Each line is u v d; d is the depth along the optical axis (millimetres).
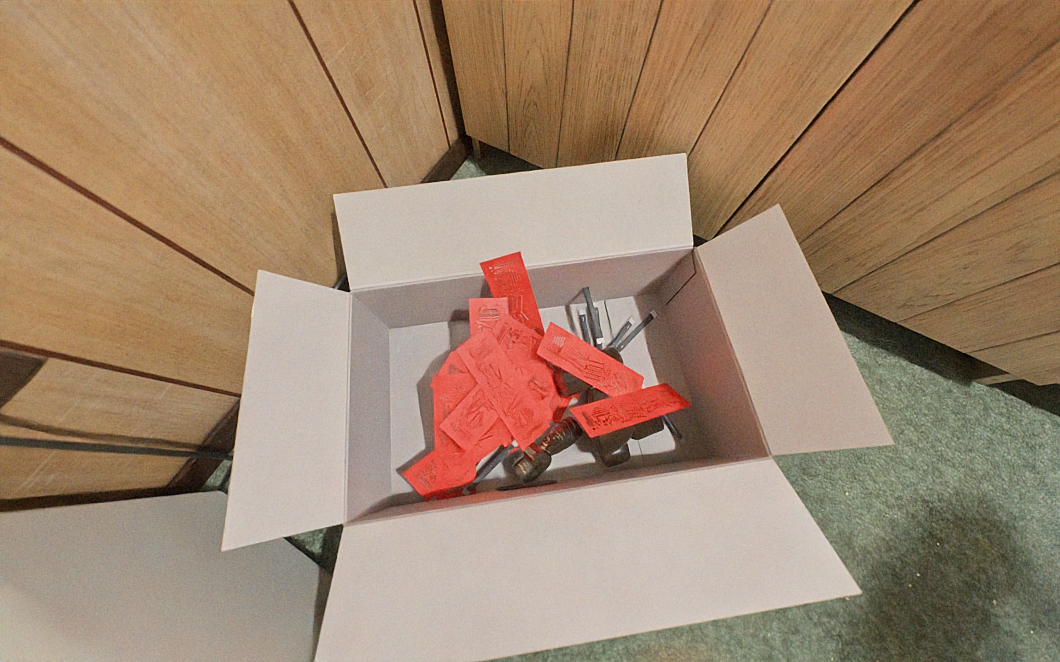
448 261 500
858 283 539
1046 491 548
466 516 394
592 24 429
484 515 394
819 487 552
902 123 361
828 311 396
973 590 505
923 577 511
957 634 487
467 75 587
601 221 507
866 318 649
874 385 606
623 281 595
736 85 406
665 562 351
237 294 466
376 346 568
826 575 335
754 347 448
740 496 390
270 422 378
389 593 348
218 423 536
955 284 467
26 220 280
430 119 634
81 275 323
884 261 490
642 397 566
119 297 356
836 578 333
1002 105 317
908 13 302
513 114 606
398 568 363
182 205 366
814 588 329
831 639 486
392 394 600
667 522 376
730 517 376
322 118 455
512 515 392
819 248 524
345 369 459
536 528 381
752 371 447
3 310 291
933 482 553
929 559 518
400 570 361
